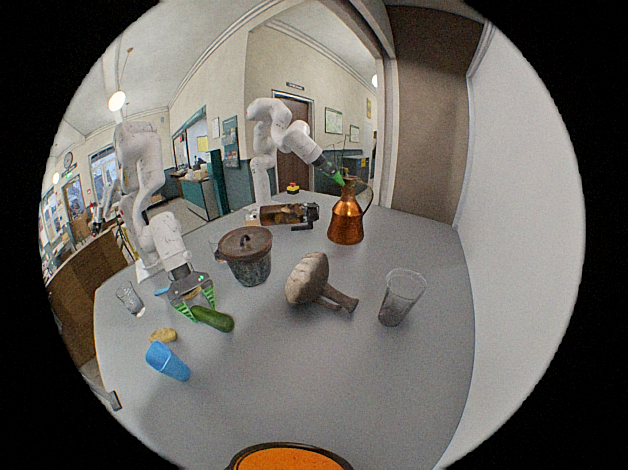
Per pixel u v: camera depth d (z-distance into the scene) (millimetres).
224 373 243
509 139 209
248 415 167
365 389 224
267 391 224
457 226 762
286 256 624
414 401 171
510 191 245
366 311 406
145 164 273
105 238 601
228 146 1980
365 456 79
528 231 153
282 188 2664
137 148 234
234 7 534
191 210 3497
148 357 154
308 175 3117
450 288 429
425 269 528
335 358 297
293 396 219
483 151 439
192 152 4825
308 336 349
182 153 4512
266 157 926
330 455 76
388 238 723
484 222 424
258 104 586
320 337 346
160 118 3181
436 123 727
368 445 104
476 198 534
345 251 648
